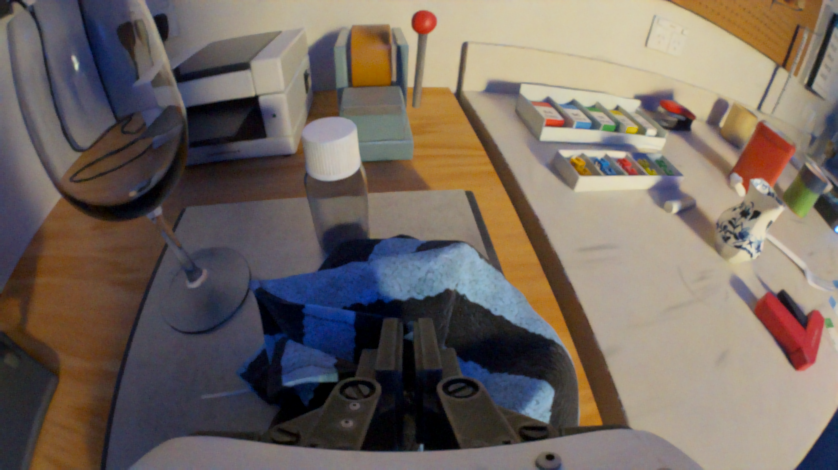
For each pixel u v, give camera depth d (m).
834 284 0.258
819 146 0.751
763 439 0.141
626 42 0.511
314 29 0.453
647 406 0.184
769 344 0.207
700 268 0.282
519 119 0.484
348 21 0.453
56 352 0.165
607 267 0.280
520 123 0.474
